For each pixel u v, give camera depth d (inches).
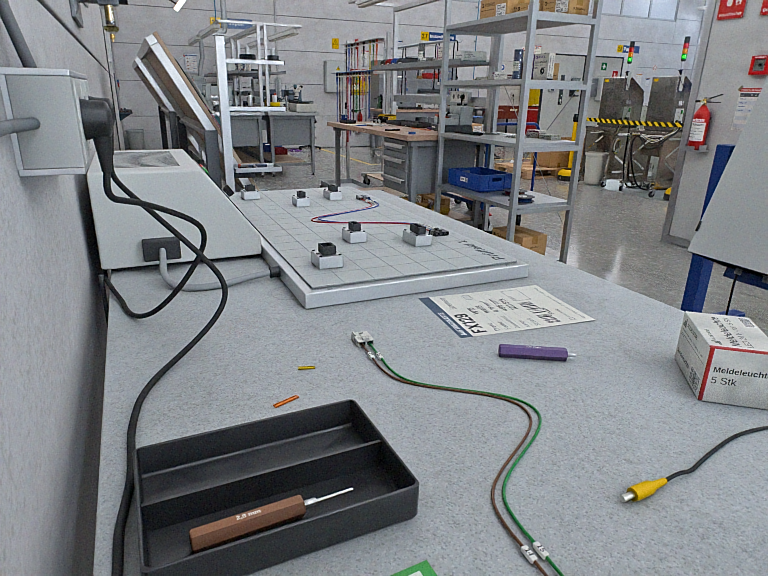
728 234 76.00
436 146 164.23
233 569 13.58
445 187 158.72
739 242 74.50
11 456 12.59
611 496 16.87
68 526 17.96
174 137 181.05
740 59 155.06
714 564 14.48
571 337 27.88
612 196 264.34
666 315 30.91
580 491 17.06
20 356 14.64
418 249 38.94
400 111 379.92
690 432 20.16
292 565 14.21
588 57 127.56
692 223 174.66
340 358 25.24
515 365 24.90
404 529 15.45
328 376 23.63
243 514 14.91
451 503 16.46
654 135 257.53
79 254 31.08
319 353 25.68
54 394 18.55
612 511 16.26
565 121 445.03
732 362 21.40
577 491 17.06
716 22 159.96
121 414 20.62
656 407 21.74
